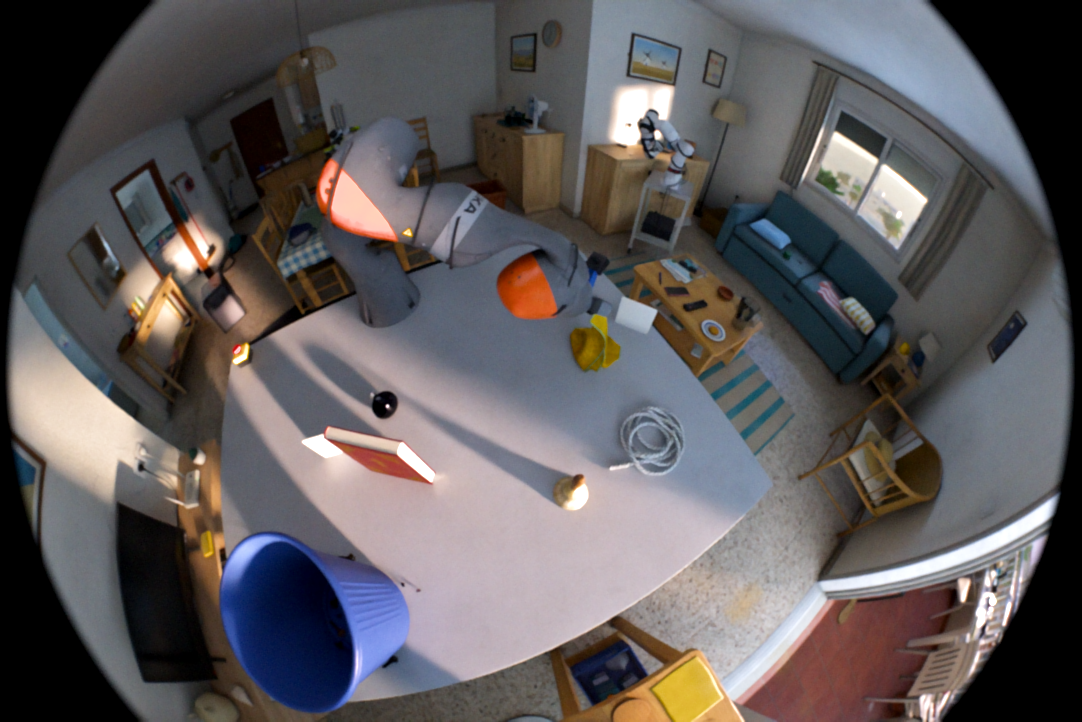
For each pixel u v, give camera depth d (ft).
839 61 2.542
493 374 2.845
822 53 2.795
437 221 1.394
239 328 6.630
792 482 4.631
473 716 2.471
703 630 3.265
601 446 2.471
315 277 7.817
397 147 1.222
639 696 1.387
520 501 2.200
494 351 2.996
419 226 1.385
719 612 3.412
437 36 6.856
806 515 4.196
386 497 2.144
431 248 1.528
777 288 7.157
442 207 1.371
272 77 7.470
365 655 0.865
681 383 2.840
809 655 2.441
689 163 7.690
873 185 4.255
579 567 1.919
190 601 1.360
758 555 3.902
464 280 3.602
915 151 2.230
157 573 1.048
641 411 2.613
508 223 1.533
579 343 3.023
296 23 2.767
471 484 2.260
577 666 2.705
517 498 2.213
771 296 7.460
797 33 2.579
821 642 2.526
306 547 1.032
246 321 6.794
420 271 3.713
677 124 7.701
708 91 6.751
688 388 2.809
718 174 9.574
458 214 1.409
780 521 4.210
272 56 4.349
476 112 10.511
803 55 3.513
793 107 5.198
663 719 1.210
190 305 5.844
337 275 6.011
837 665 2.012
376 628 1.075
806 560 3.666
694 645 3.128
